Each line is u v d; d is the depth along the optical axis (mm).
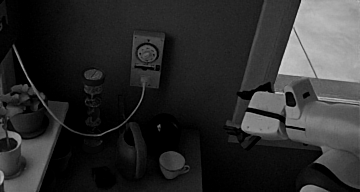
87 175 1321
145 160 1314
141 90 1486
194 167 1413
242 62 1419
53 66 1421
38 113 1087
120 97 1405
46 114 1215
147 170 1373
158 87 1426
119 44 1372
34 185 1004
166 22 1326
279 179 1778
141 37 1309
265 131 867
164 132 1383
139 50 1327
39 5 1286
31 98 1102
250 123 902
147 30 1342
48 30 1339
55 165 1275
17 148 971
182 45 1377
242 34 1354
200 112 1550
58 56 1398
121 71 1437
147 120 1571
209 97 1508
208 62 1418
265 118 879
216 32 1349
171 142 1405
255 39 1348
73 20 1318
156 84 1419
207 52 1394
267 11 1287
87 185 1288
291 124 815
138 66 1373
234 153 1681
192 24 1331
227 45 1379
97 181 1307
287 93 812
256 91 962
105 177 1324
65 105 1259
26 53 1375
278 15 1301
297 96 805
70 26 1331
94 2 1282
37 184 1008
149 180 1339
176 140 1418
